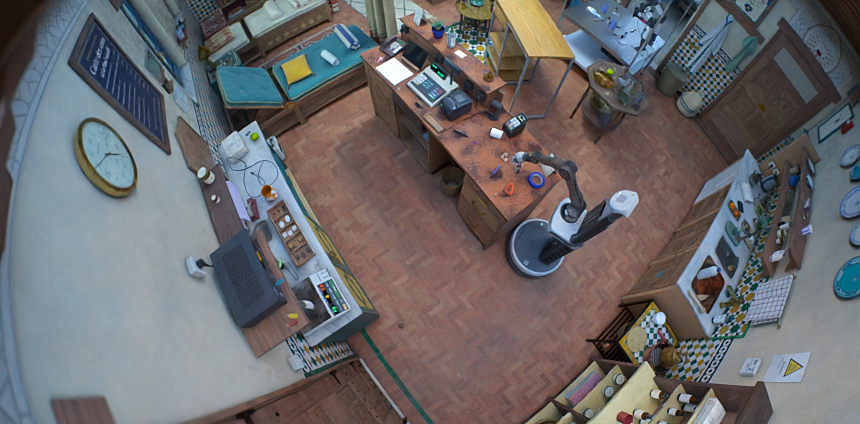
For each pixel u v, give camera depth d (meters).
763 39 1.806
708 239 1.925
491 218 2.214
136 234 0.739
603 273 2.748
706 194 2.757
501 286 2.719
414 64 2.361
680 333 1.991
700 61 2.842
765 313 1.178
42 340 0.222
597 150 3.210
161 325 0.656
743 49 2.134
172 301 0.774
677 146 3.286
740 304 1.517
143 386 0.453
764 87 2.178
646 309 2.093
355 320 1.932
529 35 2.486
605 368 2.244
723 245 1.903
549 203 2.986
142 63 1.222
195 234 1.179
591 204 2.987
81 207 0.498
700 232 2.193
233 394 0.783
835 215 0.879
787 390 0.640
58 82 0.441
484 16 3.358
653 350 1.894
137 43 1.197
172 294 0.794
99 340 0.392
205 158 1.731
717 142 3.364
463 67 2.136
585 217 1.874
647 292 2.246
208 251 1.224
